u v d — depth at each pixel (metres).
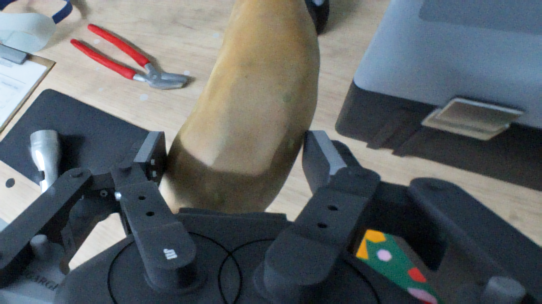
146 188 0.107
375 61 0.265
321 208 0.088
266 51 0.152
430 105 0.277
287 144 0.144
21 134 0.560
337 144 0.139
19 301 0.090
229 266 0.081
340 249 0.072
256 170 0.141
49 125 0.550
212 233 0.092
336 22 0.471
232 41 0.167
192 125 0.158
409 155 0.374
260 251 0.084
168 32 0.560
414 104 0.285
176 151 0.162
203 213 0.102
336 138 0.406
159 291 0.076
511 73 0.222
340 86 0.431
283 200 0.395
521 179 0.317
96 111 0.532
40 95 0.585
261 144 0.142
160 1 0.597
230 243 0.088
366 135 0.373
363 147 0.392
